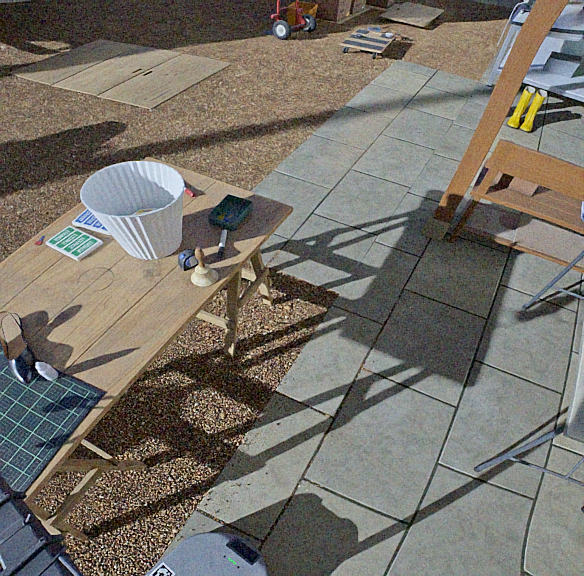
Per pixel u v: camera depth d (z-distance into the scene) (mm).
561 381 1944
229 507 1518
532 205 2108
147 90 3502
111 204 1273
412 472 1642
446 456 1690
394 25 5189
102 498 1500
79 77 3671
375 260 2382
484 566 1409
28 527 548
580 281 2383
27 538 540
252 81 3728
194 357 1916
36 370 1047
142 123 3167
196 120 3241
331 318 2102
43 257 1297
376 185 2838
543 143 3399
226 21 4887
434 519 1523
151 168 1249
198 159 2908
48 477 892
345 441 1710
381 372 1923
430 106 3637
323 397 1826
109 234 1373
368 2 5734
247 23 4851
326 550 1434
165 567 1233
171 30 4605
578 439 1055
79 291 1222
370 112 3482
